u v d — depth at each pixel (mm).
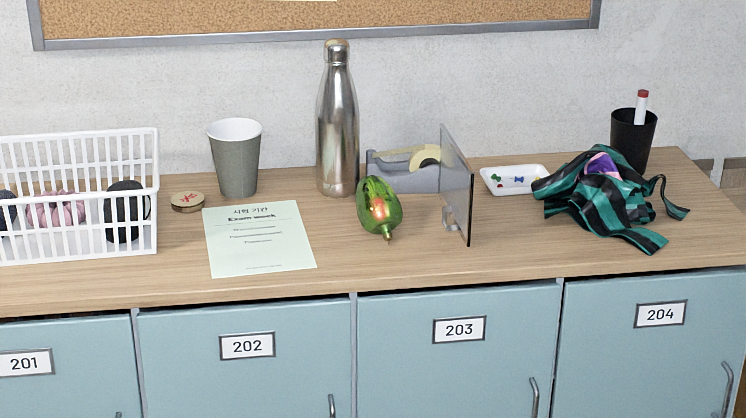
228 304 1810
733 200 1869
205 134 1721
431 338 1522
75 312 1501
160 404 1509
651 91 1800
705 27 1757
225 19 1621
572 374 1590
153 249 1507
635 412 1644
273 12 1627
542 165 1738
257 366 1502
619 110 1743
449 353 1539
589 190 1593
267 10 1624
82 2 1578
